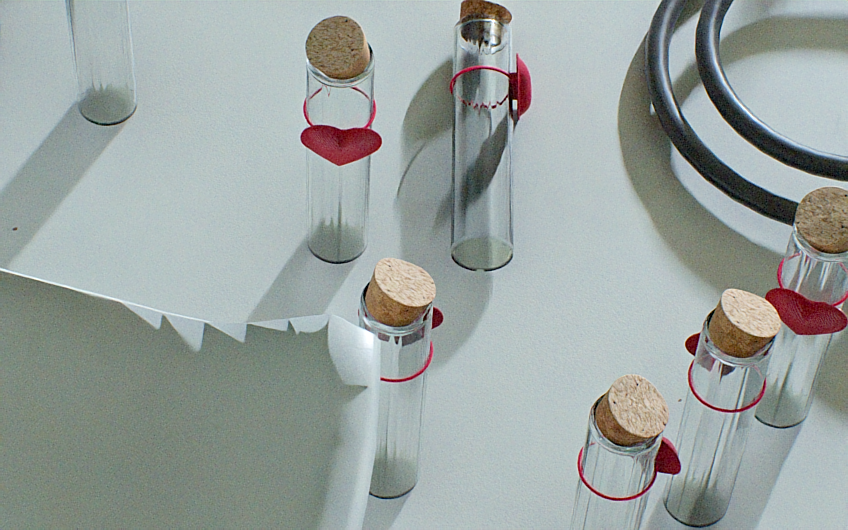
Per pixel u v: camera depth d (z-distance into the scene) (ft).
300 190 2.932
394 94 3.021
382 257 2.880
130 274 2.854
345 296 2.846
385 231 2.901
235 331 2.222
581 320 2.838
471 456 2.729
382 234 2.899
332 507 2.055
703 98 3.034
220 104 3.003
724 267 2.888
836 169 2.882
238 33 3.069
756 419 2.769
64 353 2.265
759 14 3.116
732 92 2.945
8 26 3.062
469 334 2.822
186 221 2.900
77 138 2.965
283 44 3.061
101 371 2.261
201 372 2.239
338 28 2.596
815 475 2.730
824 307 2.542
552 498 2.701
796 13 3.119
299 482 2.115
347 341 2.125
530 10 3.107
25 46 3.045
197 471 2.222
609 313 2.845
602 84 3.041
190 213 2.907
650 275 2.878
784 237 2.916
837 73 3.064
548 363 2.803
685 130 2.949
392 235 2.898
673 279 2.876
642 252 2.897
